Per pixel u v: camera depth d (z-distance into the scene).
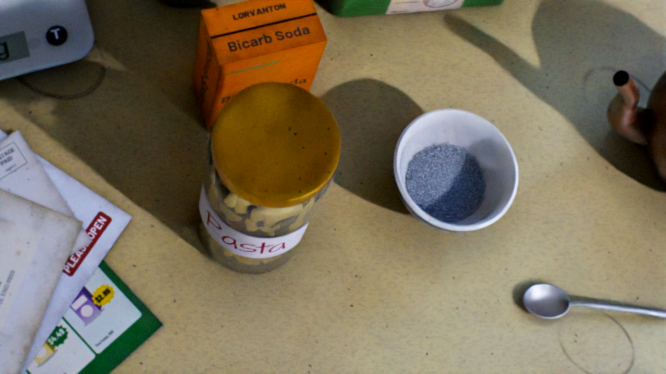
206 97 0.790
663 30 0.930
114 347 0.743
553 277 0.824
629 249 0.845
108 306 0.753
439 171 0.814
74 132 0.798
